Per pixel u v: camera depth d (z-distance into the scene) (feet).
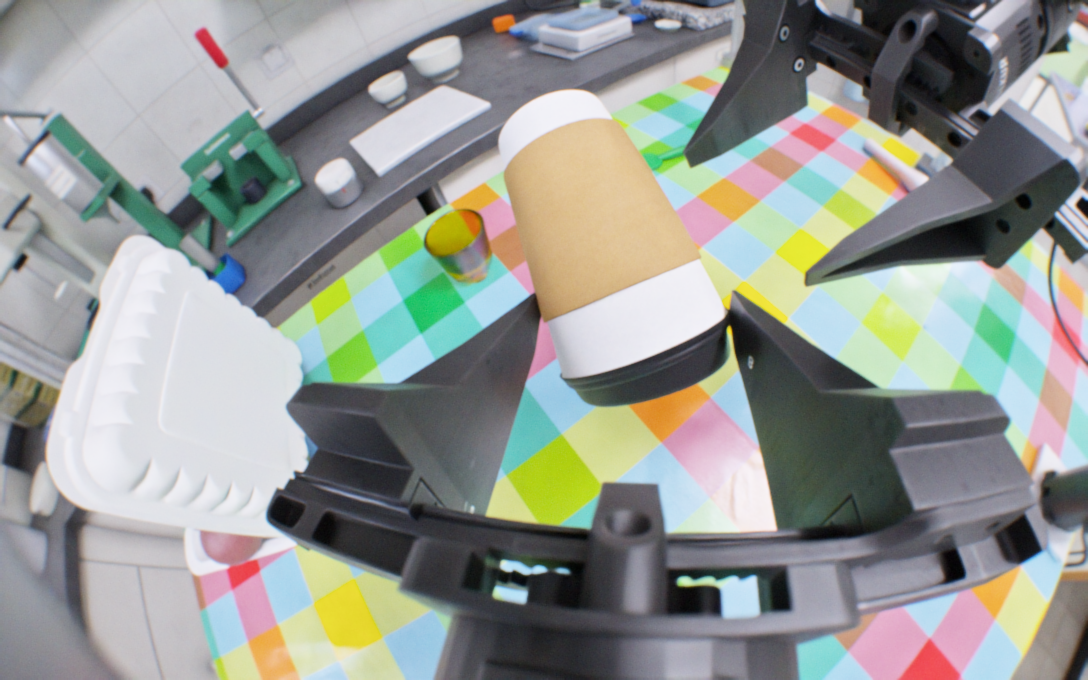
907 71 0.248
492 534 0.205
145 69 1.411
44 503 0.985
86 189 1.030
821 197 1.292
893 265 0.301
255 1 1.691
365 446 0.213
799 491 0.232
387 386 0.225
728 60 1.898
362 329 1.322
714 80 1.882
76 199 0.993
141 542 1.533
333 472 0.220
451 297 1.321
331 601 0.826
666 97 1.823
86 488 0.291
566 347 0.381
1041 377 0.716
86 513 1.116
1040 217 0.165
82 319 1.872
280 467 0.746
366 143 1.984
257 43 1.918
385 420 0.193
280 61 2.130
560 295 0.364
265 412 0.780
